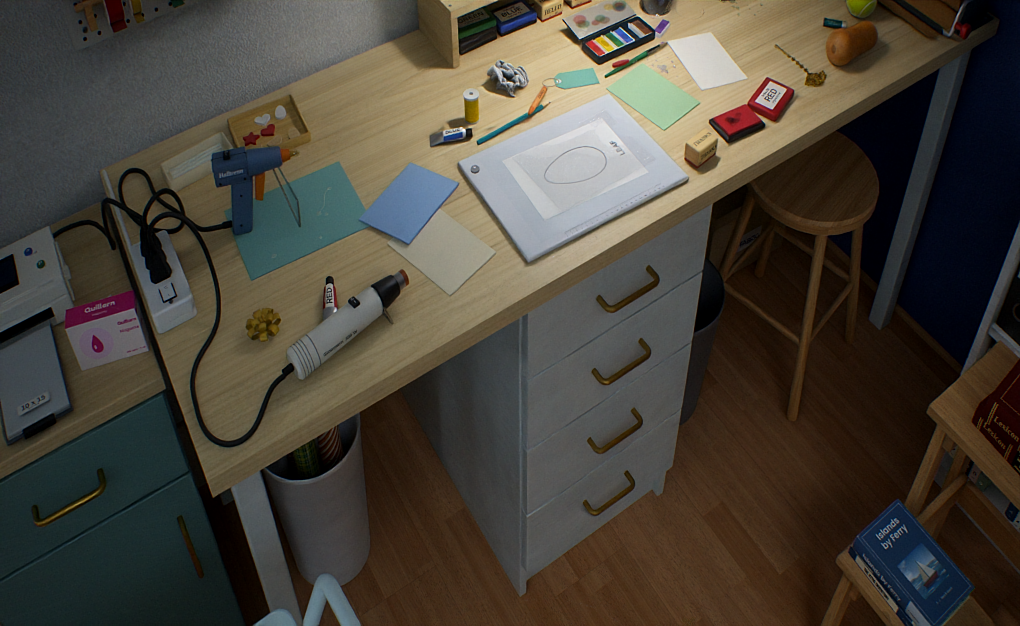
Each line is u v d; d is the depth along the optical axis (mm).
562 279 1356
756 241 2241
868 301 2371
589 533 1961
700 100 1618
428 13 1722
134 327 1318
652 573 1903
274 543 1324
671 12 1810
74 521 1356
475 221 1431
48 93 1445
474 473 1889
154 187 1512
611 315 1516
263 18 1608
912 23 1769
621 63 1675
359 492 1796
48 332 1358
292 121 1607
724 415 2155
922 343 2273
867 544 1573
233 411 1209
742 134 1542
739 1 1833
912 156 2149
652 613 1846
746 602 1851
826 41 1672
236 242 1415
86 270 1467
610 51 1701
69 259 1485
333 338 1236
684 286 1605
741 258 2205
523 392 1503
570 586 1892
